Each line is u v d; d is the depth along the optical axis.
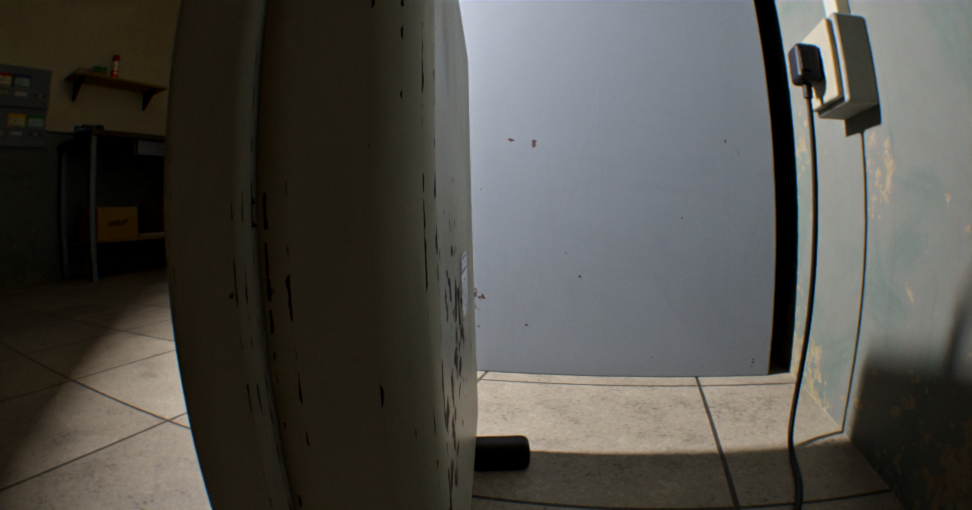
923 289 0.295
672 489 0.397
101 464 0.377
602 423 0.564
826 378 0.515
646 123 0.691
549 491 0.415
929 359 0.277
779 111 0.702
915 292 0.309
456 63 0.296
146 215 2.997
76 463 0.363
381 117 0.159
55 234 2.298
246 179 0.162
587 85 0.709
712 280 0.685
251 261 0.165
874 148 0.379
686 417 0.557
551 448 0.505
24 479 0.294
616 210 0.715
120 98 2.757
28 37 1.817
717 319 0.687
